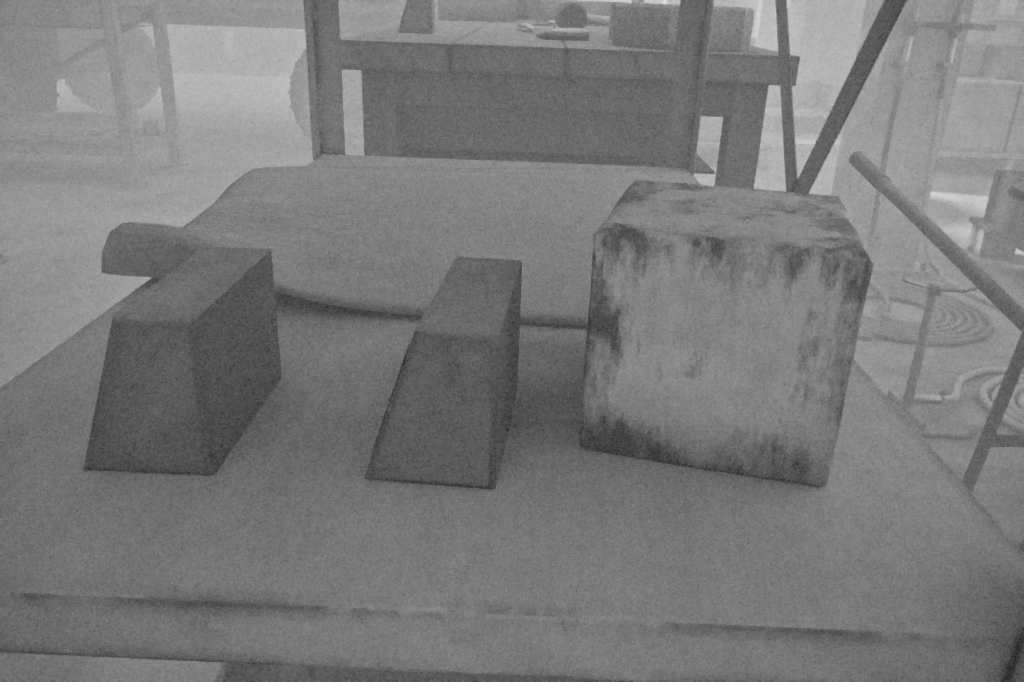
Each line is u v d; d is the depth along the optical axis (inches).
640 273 14.35
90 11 138.81
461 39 50.36
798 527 13.86
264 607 11.76
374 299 22.53
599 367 15.20
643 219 15.08
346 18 180.79
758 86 47.26
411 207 31.97
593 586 12.29
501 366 14.17
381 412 17.16
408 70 46.32
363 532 13.33
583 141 51.65
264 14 180.93
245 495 14.19
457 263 16.91
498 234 28.76
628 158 54.48
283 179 35.82
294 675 26.40
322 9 41.43
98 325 21.01
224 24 181.95
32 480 14.40
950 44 104.76
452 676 29.34
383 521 13.63
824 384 14.24
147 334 13.64
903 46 106.48
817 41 333.45
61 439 15.72
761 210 16.05
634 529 13.65
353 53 46.05
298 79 175.03
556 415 17.29
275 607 11.75
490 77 47.66
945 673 11.87
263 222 28.55
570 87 47.75
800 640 11.71
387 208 31.69
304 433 16.24
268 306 17.38
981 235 125.56
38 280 102.33
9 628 12.02
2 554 12.52
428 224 29.69
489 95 48.04
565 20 64.30
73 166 166.11
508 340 15.22
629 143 51.62
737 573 12.68
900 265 117.66
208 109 249.53
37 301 95.63
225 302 14.91
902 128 110.41
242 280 15.74
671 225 14.74
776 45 335.62
